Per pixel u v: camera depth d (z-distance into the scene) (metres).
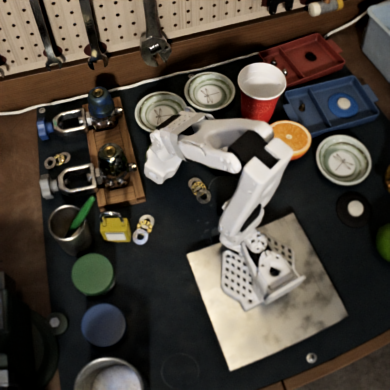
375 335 0.357
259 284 0.393
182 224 0.541
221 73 0.775
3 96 0.737
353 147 0.577
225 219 0.384
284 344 0.370
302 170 0.579
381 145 0.582
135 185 0.582
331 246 0.471
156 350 0.401
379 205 0.501
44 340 0.407
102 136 0.665
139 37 0.714
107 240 0.527
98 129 0.682
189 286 0.465
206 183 0.591
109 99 0.649
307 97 0.689
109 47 0.713
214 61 0.795
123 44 0.716
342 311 0.385
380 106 0.649
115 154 0.552
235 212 0.363
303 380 0.339
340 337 0.369
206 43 0.760
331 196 0.533
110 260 0.509
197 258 0.483
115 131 0.670
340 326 0.380
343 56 0.764
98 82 0.763
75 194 0.569
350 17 0.810
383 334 0.357
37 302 0.467
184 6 0.692
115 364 0.384
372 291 0.404
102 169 0.561
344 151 0.580
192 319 0.428
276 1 0.689
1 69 0.650
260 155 0.339
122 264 0.502
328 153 0.583
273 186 0.367
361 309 0.390
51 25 0.659
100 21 0.675
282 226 0.499
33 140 0.702
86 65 0.731
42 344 0.401
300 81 0.705
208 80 0.749
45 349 0.397
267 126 0.361
